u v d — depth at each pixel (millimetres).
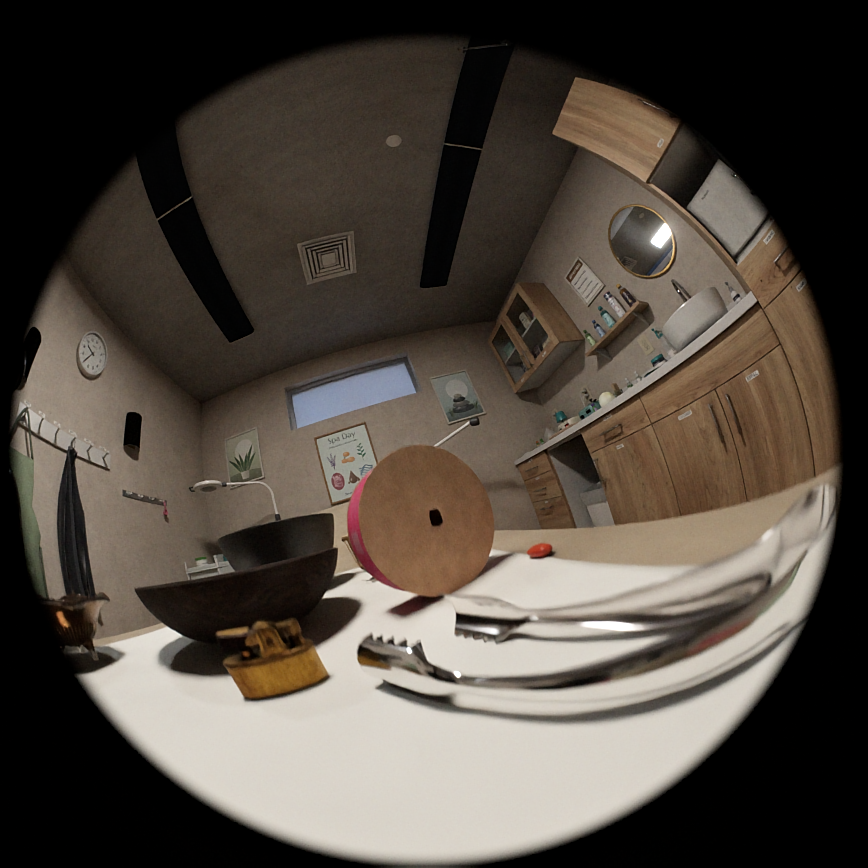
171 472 1342
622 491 1122
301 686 85
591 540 178
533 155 784
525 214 1322
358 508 197
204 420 1945
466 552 224
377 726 55
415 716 59
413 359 2375
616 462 1129
